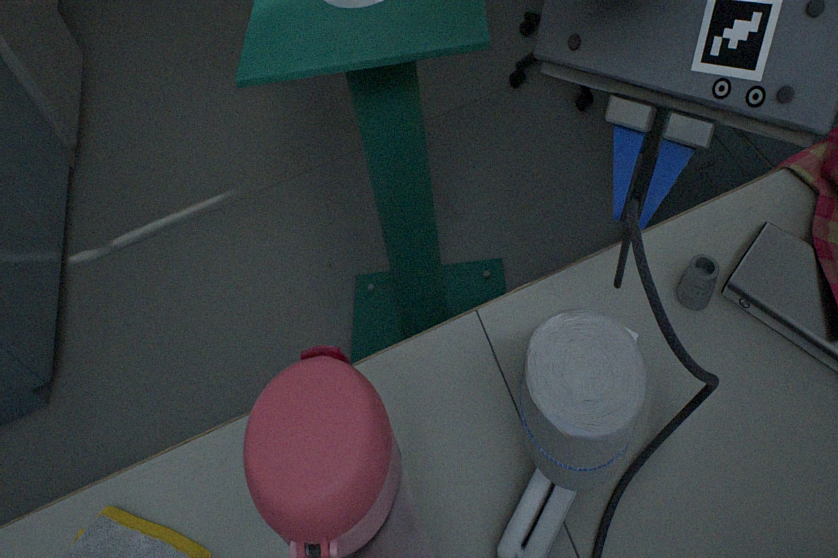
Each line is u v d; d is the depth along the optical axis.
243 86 0.706
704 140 0.262
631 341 0.300
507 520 0.363
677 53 0.254
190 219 1.863
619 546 0.346
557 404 0.290
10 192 1.565
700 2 0.246
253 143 2.016
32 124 1.793
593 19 0.268
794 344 0.396
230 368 1.541
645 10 0.257
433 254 1.157
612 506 0.353
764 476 0.354
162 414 1.498
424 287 1.200
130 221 1.900
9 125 1.658
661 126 1.772
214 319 1.636
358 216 1.762
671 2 0.252
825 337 0.378
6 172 1.573
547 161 1.765
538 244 1.606
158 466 0.418
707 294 0.407
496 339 0.432
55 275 1.672
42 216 1.694
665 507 0.354
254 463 0.186
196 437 0.427
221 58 2.324
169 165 2.021
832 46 0.227
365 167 1.870
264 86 2.182
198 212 1.875
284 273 1.686
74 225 1.930
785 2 0.232
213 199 1.897
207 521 0.391
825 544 0.331
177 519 0.395
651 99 0.276
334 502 0.179
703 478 0.359
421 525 0.275
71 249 1.872
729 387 0.387
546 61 0.290
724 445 0.368
